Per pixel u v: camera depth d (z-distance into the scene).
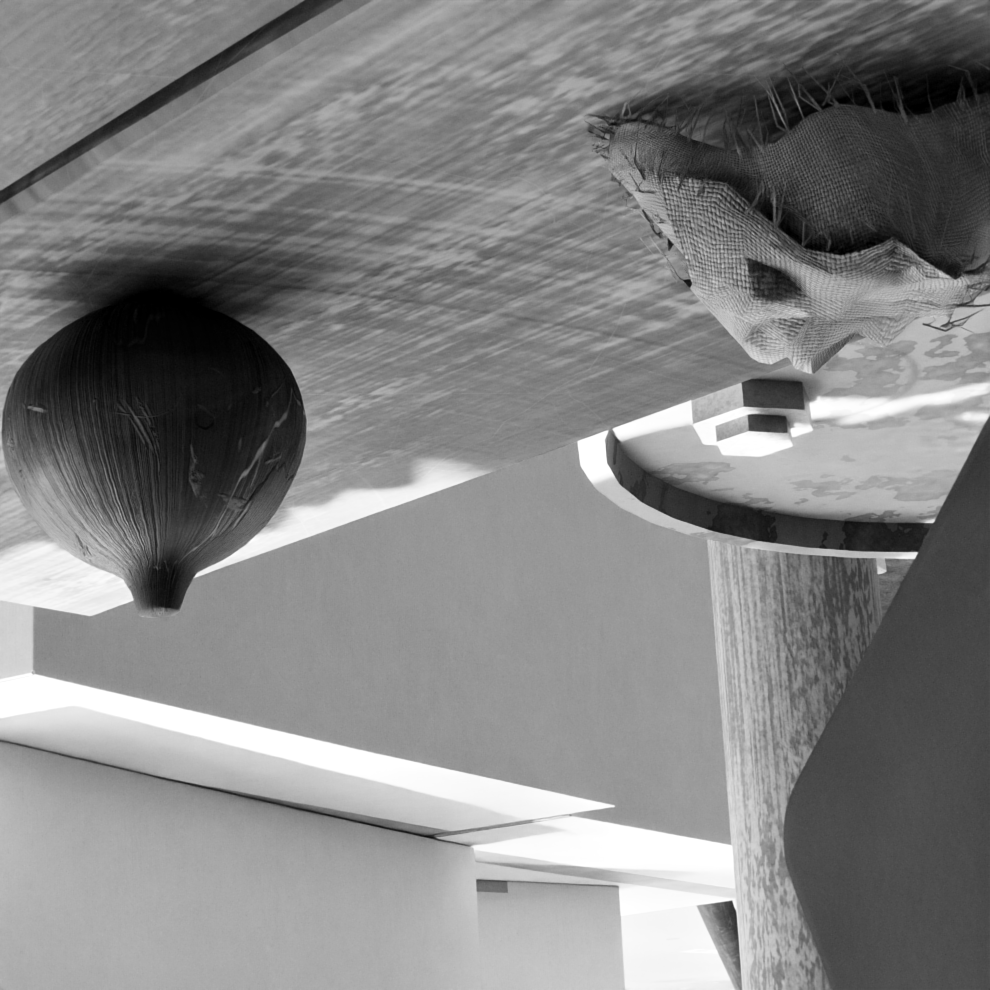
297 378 0.499
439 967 1.633
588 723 1.562
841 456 0.805
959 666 0.088
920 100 0.381
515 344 0.485
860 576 1.027
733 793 1.018
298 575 1.297
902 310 0.387
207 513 0.432
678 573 1.814
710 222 0.371
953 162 0.368
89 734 1.232
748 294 0.372
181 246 0.425
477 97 0.373
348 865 1.546
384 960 1.565
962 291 0.384
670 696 1.759
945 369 0.721
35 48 0.347
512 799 1.517
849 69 0.360
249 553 0.633
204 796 1.405
